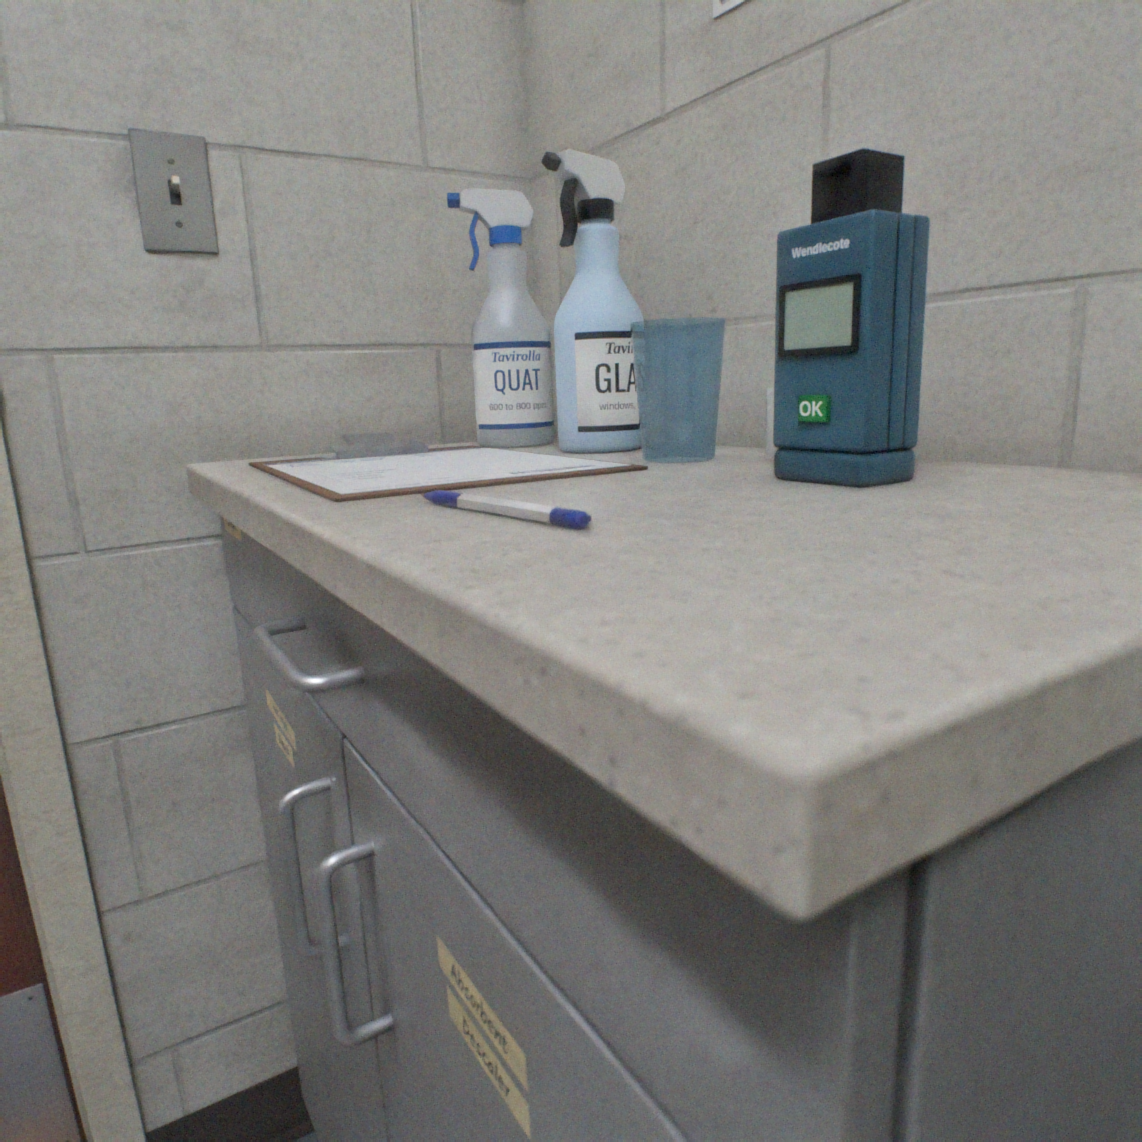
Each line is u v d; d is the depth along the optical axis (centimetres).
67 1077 99.2
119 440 80.7
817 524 34.8
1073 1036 22.4
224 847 93.5
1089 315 48.6
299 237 86.5
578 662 19.2
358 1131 68.6
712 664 18.3
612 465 59.1
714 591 24.5
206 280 82.4
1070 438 50.6
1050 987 21.0
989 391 54.6
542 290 101.3
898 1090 18.4
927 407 58.7
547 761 26.7
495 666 23.1
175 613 86.3
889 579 25.2
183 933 92.6
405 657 37.8
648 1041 23.9
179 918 92.1
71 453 78.7
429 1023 44.0
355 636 44.7
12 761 79.4
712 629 20.8
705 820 15.7
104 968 87.4
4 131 71.4
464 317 98.2
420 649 28.3
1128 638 19.3
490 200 81.2
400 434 96.4
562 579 26.7
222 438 85.8
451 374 98.6
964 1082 19.2
